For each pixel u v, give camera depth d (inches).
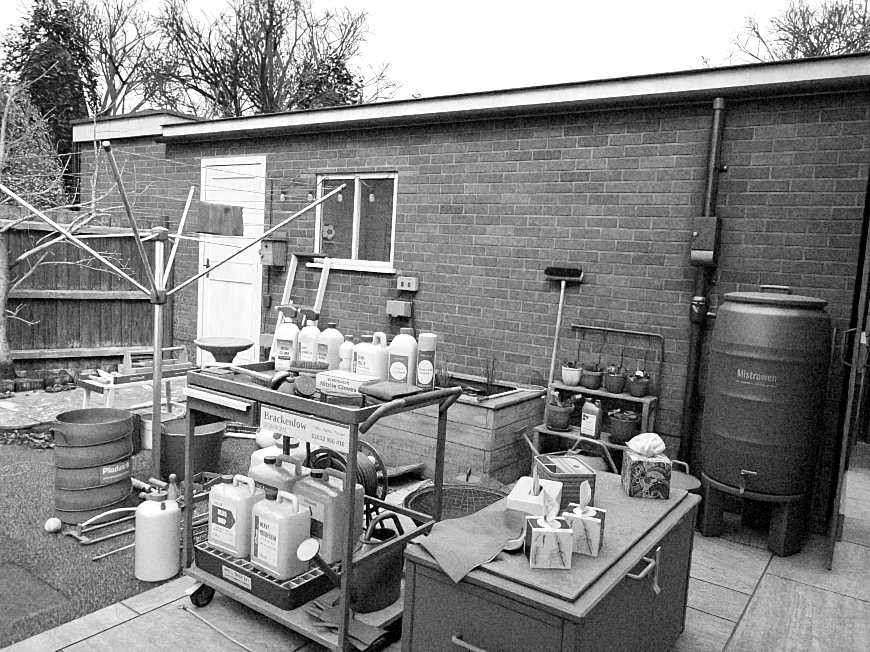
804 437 131.57
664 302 165.13
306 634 88.58
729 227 155.71
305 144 231.65
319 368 101.33
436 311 203.97
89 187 315.42
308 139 230.74
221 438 161.46
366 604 93.44
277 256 236.27
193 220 269.19
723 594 117.90
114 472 132.38
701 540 141.09
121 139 298.40
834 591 121.59
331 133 224.58
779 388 130.31
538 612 68.56
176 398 228.74
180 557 120.14
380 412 81.17
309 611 90.67
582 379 178.21
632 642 82.82
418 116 197.91
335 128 218.27
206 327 268.24
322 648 94.83
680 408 164.07
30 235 252.08
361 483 120.79
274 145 240.57
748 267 153.83
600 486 102.35
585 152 174.61
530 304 185.83
